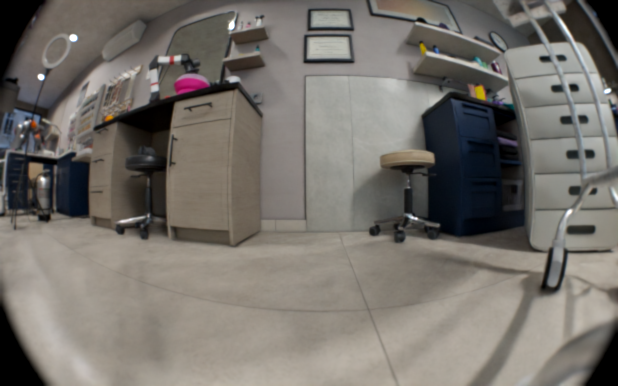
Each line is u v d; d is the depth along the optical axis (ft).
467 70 3.475
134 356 0.481
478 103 2.839
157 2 3.775
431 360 0.625
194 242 2.966
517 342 0.468
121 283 1.137
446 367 0.546
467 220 3.001
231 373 0.604
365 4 4.228
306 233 4.069
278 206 4.252
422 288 1.415
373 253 2.552
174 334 0.777
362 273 1.890
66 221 2.821
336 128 4.189
